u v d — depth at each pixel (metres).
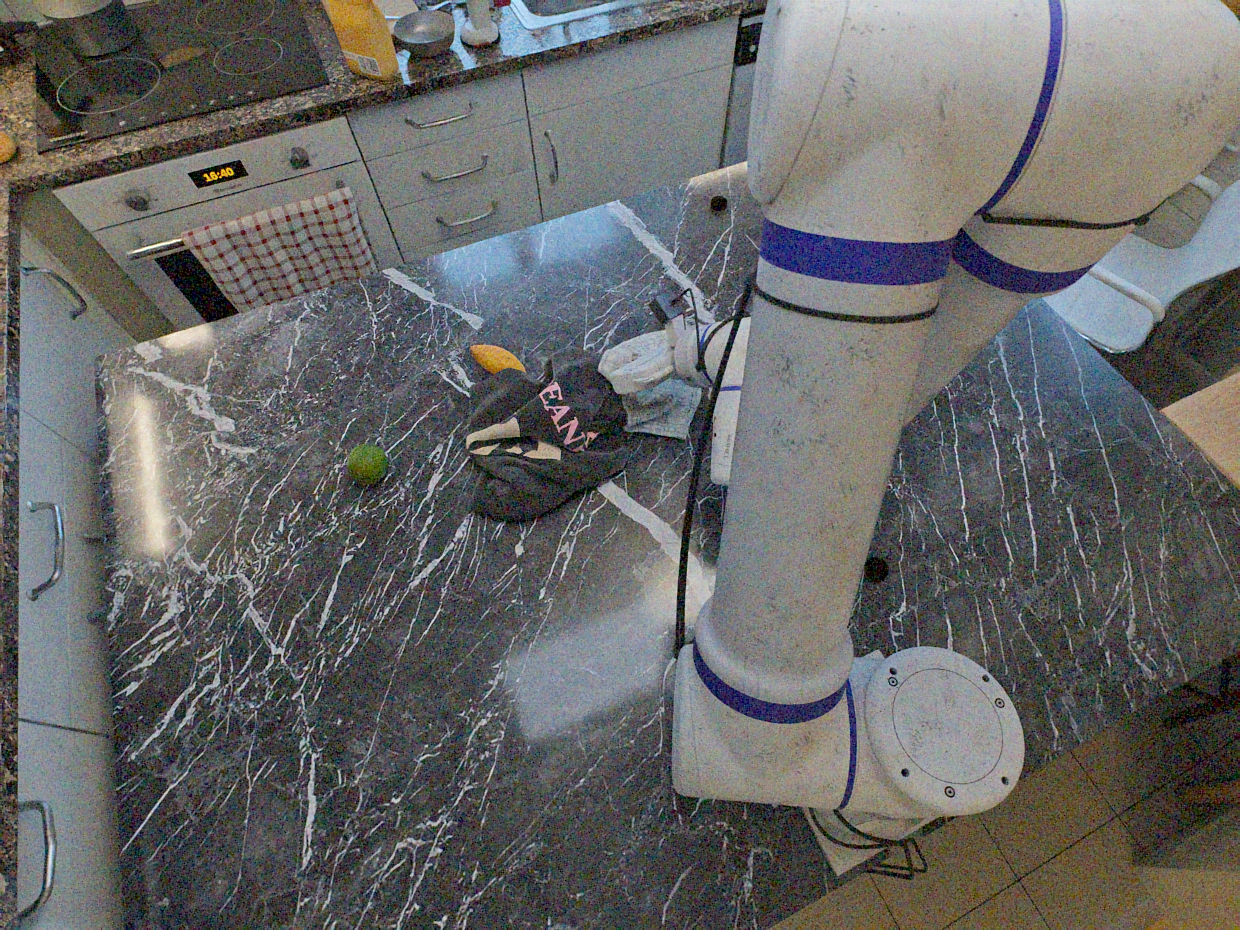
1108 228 0.427
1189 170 0.384
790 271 0.439
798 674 0.596
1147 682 0.951
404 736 0.910
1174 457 1.142
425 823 0.857
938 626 0.991
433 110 1.567
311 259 1.617
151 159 1.357
